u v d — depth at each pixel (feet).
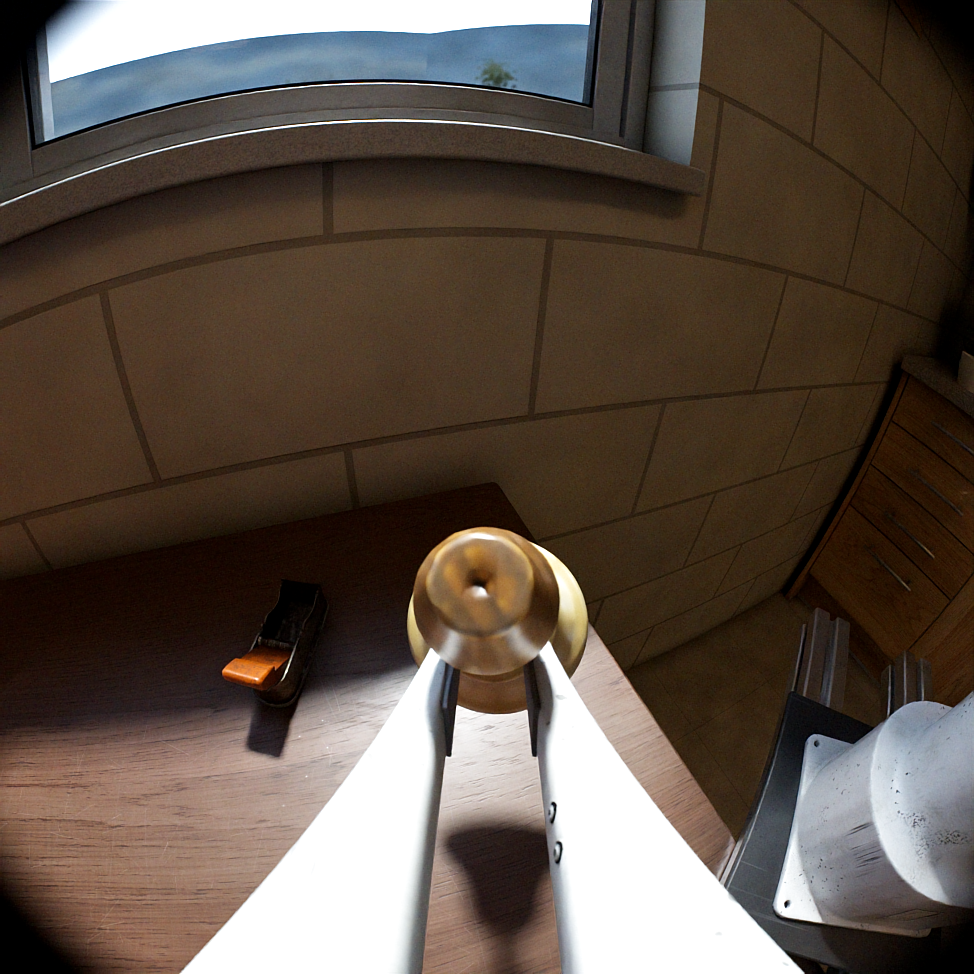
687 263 1.518
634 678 3.663
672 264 1.498
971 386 2.224
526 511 1.964
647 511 2.344
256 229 0.940
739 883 0.519
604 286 1.456
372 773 0.193
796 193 1.474
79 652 0.874
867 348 2.445
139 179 0.650
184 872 0.533
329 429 1.379
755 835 0.593
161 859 0.537
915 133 1.430
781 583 4.373
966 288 2.837
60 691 0.759
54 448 0.952
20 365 0.767
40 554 1.081
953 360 3.265
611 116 1.327
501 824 0.758
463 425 1.578
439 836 0.726
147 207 0.759
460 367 1.440
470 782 0.832
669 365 1.793
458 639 0.179
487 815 0.773
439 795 0.220
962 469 2.348
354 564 1.310
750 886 0.509
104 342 0.893
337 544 1.368
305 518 1.533
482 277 1.283
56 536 1.090
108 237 0.745
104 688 0.819
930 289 2.468
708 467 2.352
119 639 0.951
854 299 2.071
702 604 3.543
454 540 0.177
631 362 1.704
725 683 3.598
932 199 1.839
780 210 1.505
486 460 1.711
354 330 1.227
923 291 2.426
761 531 3.217
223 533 1.419
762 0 0.837
